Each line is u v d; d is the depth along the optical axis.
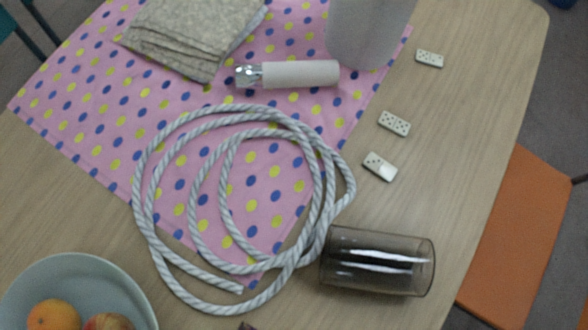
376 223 0.499
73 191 0.497
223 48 0.535
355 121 0.554
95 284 0.439
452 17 0.646
